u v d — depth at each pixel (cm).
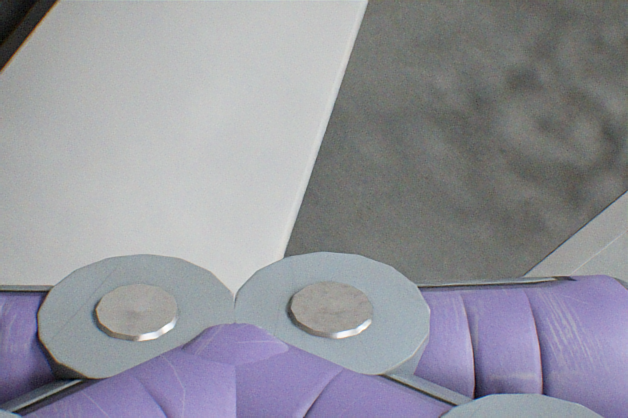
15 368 11.2
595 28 65.9
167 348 11.2
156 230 31.4
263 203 33.1
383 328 11.5
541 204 76.6
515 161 75.3
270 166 33.8
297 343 11.3
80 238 30.4
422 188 81.1
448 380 11.4
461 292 12.2
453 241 83.0
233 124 34.0
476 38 70.6
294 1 37.1
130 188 31.6
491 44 70.3
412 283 12.1
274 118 34.7
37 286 12.3
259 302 11.8
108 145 32.0
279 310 11.7
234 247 32.1
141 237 31.1
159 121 33.0
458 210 80.7
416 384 11.1
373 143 80.7
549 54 68.7
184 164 32.7
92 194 31.1
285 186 33.7
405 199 82.7
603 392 11.6
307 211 88.8
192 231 31.8
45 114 31.7
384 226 85.6
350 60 76.8
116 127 32.4
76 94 32.3
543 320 11.8
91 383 10.8
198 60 34.5
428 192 81.1
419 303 11.9
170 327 11.4
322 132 35.2
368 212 85.4
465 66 72.4
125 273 12.1
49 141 31.3
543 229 77.9
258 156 33.8
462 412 10.5
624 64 66.5
